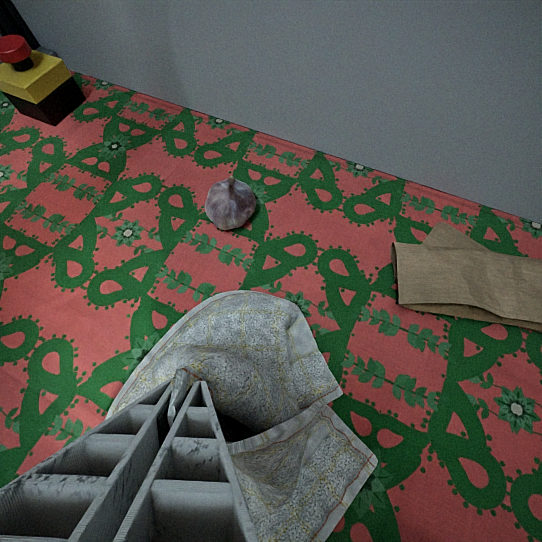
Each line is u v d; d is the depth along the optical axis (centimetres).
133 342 26.2
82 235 31.2
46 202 33.2
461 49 22.0
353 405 23.8
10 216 32.4
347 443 22.2
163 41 32.8
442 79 24.1
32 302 28.0
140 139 37.5
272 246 30.3
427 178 32.5
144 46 34.5
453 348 25.6
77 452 7.0
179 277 28.9
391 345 25.8
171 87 38.0
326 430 22.2
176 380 8.9
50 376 25.0
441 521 20.5
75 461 7.0
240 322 23.8
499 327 26.4
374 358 25.4
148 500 5.8
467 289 24.5
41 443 22.9
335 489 21.1
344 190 33.4
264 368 23.6
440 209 32.1
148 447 7.6
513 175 28.1
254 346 23.7
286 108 33.0
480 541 20.1
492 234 30.7
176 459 7.2
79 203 33.1
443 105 25.7
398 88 26.1
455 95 24.6
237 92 34.1
